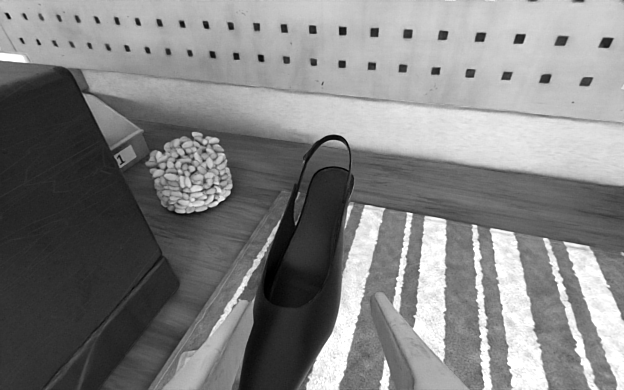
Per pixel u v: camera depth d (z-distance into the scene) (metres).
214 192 0.383
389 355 0.082
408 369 0.067
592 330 0.261
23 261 0.173
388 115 0.505
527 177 0.437
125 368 0.251
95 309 0.222
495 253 0.327
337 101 0.518
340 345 0.257
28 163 0.167
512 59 0.341
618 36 0.303
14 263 0.169
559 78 0.338
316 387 0.233
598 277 0.301
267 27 0.401
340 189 0.350
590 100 0.341
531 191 0.413
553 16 0.309
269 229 0.363
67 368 0.210
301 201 0.401
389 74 0.389
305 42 0.397
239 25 0.410
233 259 0.335
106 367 0.241
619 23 0.297
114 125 0.493
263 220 0.375
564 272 0.307
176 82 0.595
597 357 0.245
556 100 0.351
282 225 0.299
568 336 0.258
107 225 0.220
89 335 0.222
